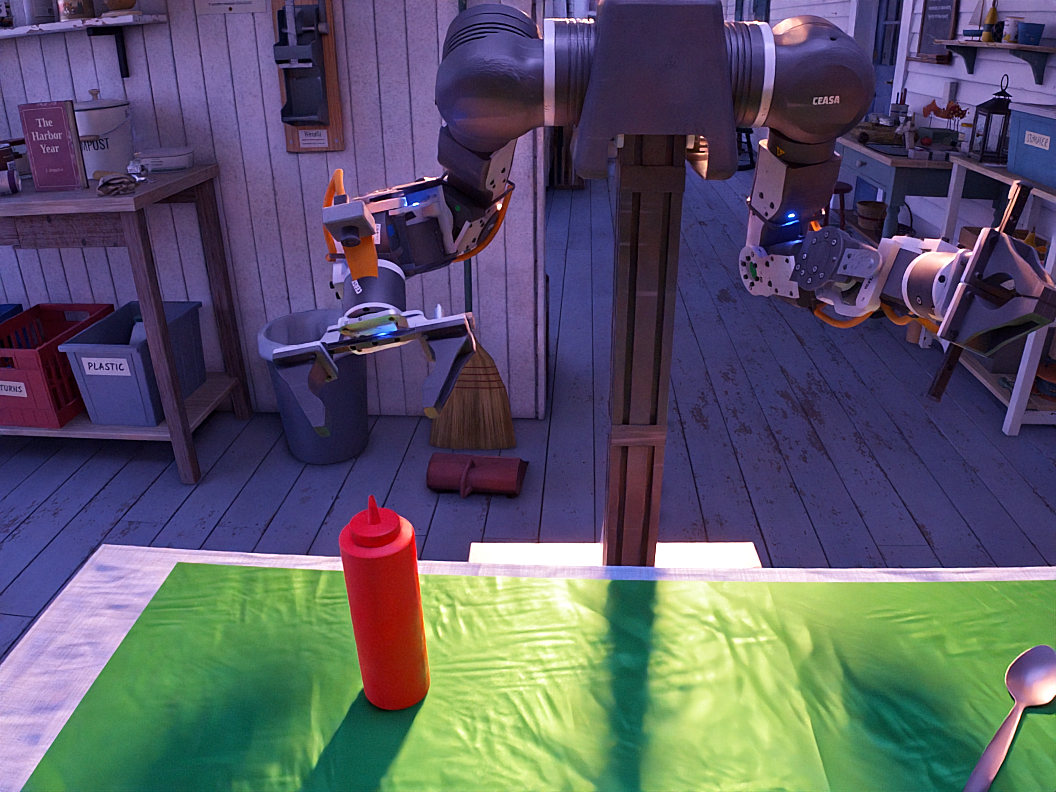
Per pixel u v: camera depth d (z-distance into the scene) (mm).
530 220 2291
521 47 666
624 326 791
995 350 526
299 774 543
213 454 2373
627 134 707
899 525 2016
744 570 761
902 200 3073
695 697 613
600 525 2037
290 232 2345
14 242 1916
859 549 1926
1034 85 2941
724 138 679
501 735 580
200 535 1987
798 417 2590
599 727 587
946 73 3738
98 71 2147
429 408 610
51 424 2183
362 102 2163
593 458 2362
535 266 2373
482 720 593
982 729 569
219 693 612
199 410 2297
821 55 646
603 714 598
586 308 3589
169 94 2173
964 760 544
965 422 2546
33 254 2416
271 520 2057
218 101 2177
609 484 879
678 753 563
